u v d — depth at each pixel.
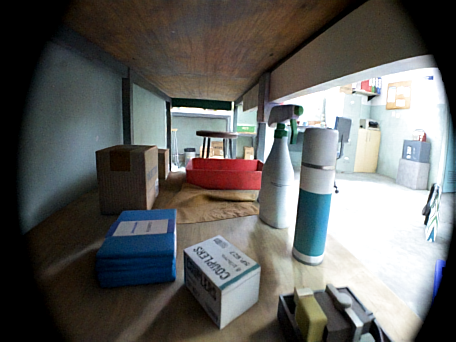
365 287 0.281
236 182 0.704
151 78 1.071
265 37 0.516
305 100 4.284
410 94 3.407
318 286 0.286
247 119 4.165
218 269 0.237
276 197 0.442
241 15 0.414
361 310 0.180
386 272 1.121
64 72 0.490
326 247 0.387
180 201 0.574
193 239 0.391
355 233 1.601
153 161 0.534
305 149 0.317
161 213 0.382
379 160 4.278
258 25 0.454
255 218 0.498
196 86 1.276
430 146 3.003
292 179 0.436
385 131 4.096
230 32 0.500
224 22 0.449
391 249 1.364
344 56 0.349
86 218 0.433
